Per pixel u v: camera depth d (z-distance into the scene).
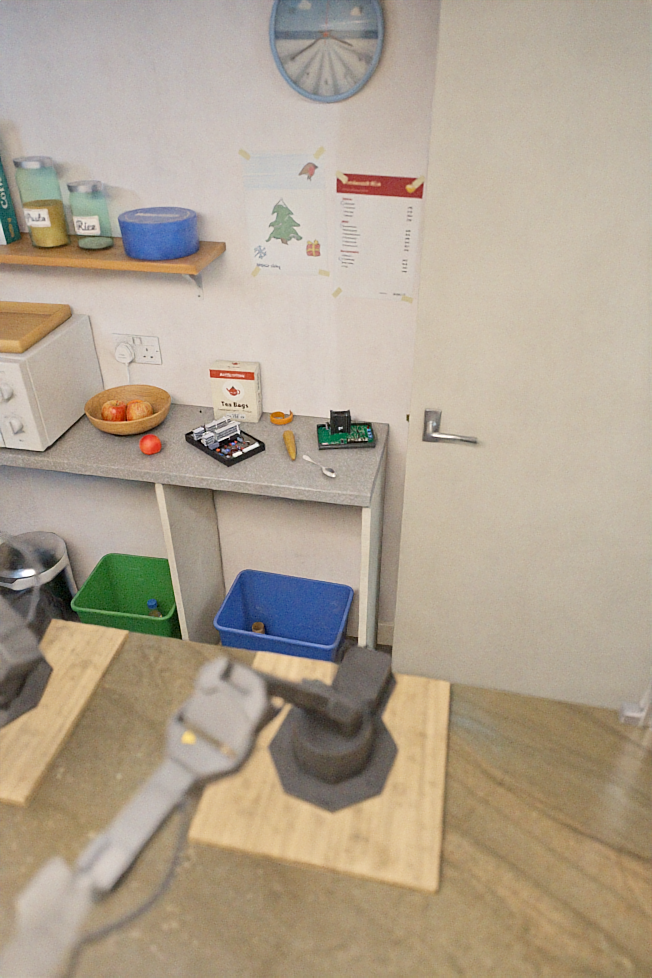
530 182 1.384
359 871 0.961
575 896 0.948
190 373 1.995
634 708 1.175
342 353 1.856
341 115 1.533
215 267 1.796
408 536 1.966
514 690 2.210
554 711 1.203
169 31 1.513
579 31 1.232
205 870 0.982
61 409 1.860
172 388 2.037
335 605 2.312
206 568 2.226
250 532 2.295
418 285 1.709
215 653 1.323
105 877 0.660
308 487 1.670
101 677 1.265
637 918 0.925
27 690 1.221
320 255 1.718
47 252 1.677
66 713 1.190
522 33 1.253
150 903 0.643
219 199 1.695
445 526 1.914
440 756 1.111
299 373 1.919
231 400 1.925
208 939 0.908
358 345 1.833
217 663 0.791
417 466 1.826
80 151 1.702
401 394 1.888
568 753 1.134
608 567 1.855
